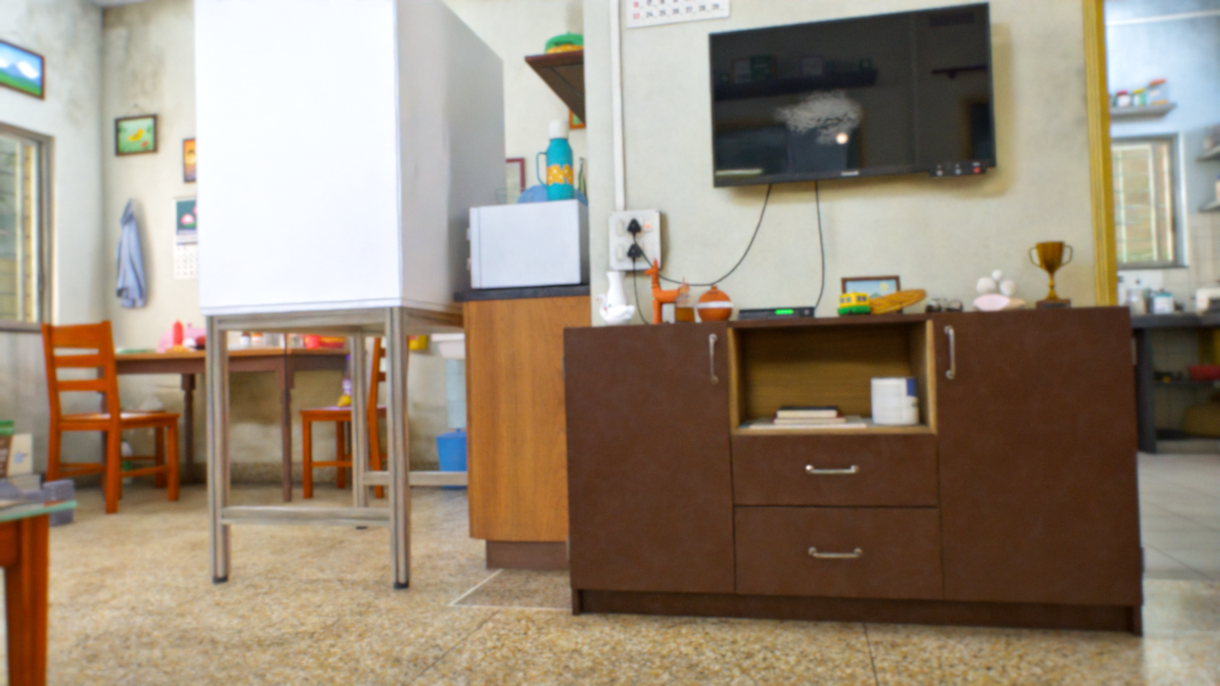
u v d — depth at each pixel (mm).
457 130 2924
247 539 3303
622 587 2113
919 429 1988
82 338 4060
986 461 1935
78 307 5172
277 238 2568
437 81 2775
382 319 2504
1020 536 1916
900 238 2372
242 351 4264
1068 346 1903
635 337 2120
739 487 2055
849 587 1994
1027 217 2302
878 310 2059
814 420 2101
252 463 5103
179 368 4411
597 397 2138
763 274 2453
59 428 4144
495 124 3292
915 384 2039
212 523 2614
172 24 5308
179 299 5253
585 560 2135
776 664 1772
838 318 2032
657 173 2527
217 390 2621
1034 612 1951
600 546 2127
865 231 2393
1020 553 1915
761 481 2044
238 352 4269
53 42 5063
